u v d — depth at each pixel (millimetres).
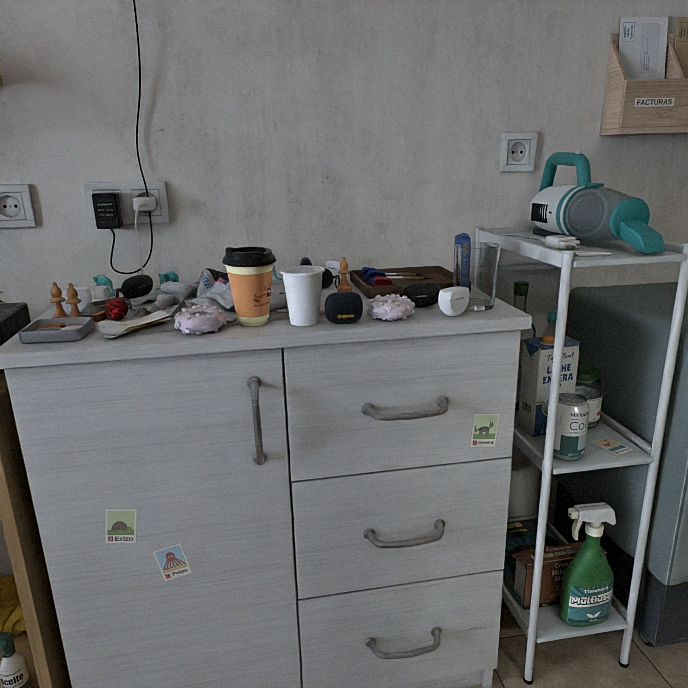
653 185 1349
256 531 964
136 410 864
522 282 1238
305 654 1060
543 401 1152
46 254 1159
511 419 988
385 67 1167
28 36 1045
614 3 1210
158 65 1094
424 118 1210
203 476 916
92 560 925
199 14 1081
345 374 907
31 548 942
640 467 1160
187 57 1099
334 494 969
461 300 921
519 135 1246
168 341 834
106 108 1100
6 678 1031
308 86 1152
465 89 1208
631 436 1150
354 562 1018
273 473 937
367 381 917
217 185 1177
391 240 1276
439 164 1245
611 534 1268
